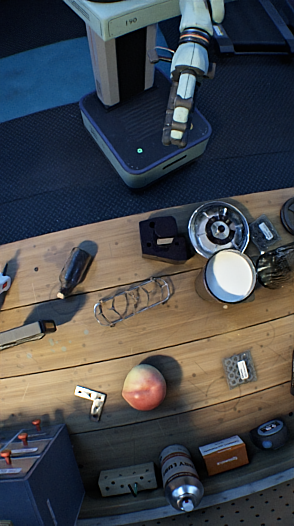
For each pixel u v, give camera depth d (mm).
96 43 969
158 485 536
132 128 1361
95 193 1582
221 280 491
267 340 605
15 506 327
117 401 581
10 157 1604
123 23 610
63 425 559
